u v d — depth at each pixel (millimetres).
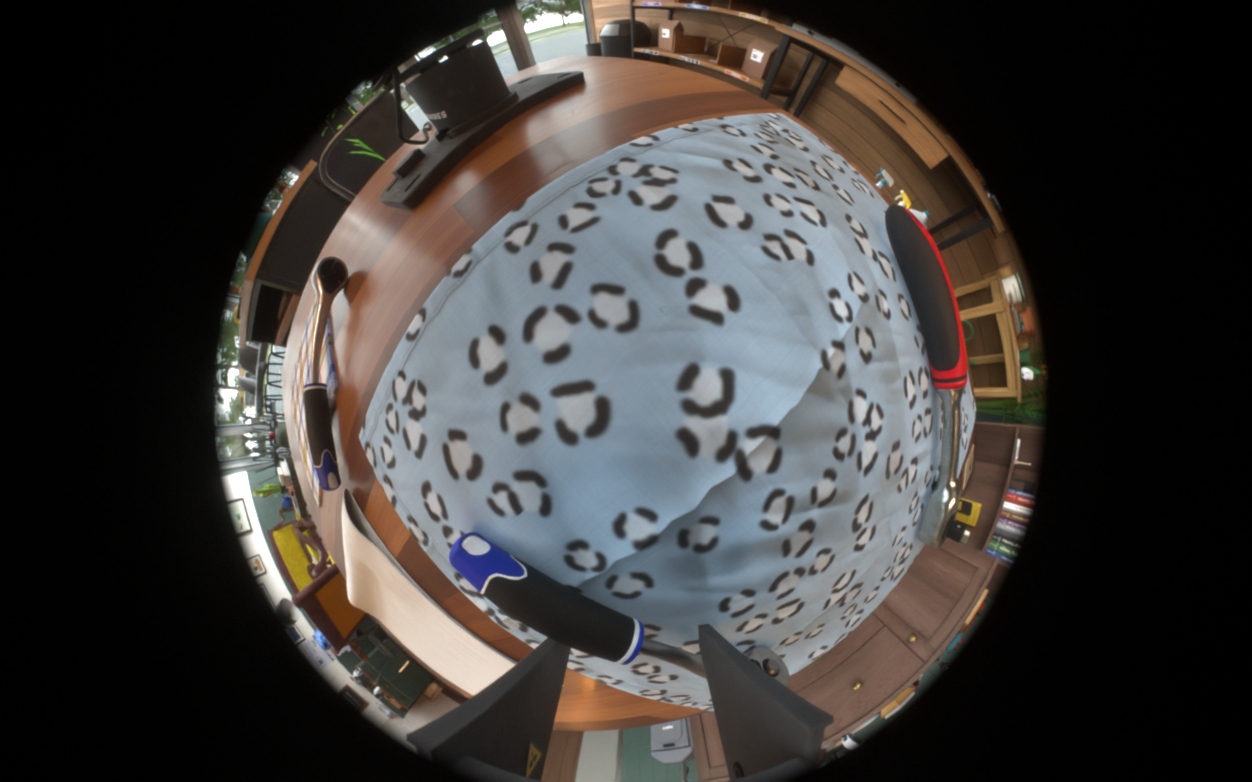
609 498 62
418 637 64
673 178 60
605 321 62
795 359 60
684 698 62
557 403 62
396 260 65
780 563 60
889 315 58
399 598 62
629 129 62
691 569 61
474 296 63
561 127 62
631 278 61
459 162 64
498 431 63
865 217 57
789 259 60
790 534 60
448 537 64
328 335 66
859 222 58
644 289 61
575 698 65
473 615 65
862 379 59
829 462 60
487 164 64
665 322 61
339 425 68
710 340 61
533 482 63
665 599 61
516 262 62
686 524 60
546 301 62
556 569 62
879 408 59
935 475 56
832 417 60
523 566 56
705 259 60
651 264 61
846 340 58
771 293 60
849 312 59
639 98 61
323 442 54
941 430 56
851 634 287
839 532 60
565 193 62
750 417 60
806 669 286
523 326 62
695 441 61
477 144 63
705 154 60
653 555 61
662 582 61
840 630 58
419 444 64
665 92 60
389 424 65
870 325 59
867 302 58
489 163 64
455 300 63
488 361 63
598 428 62
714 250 60
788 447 60
